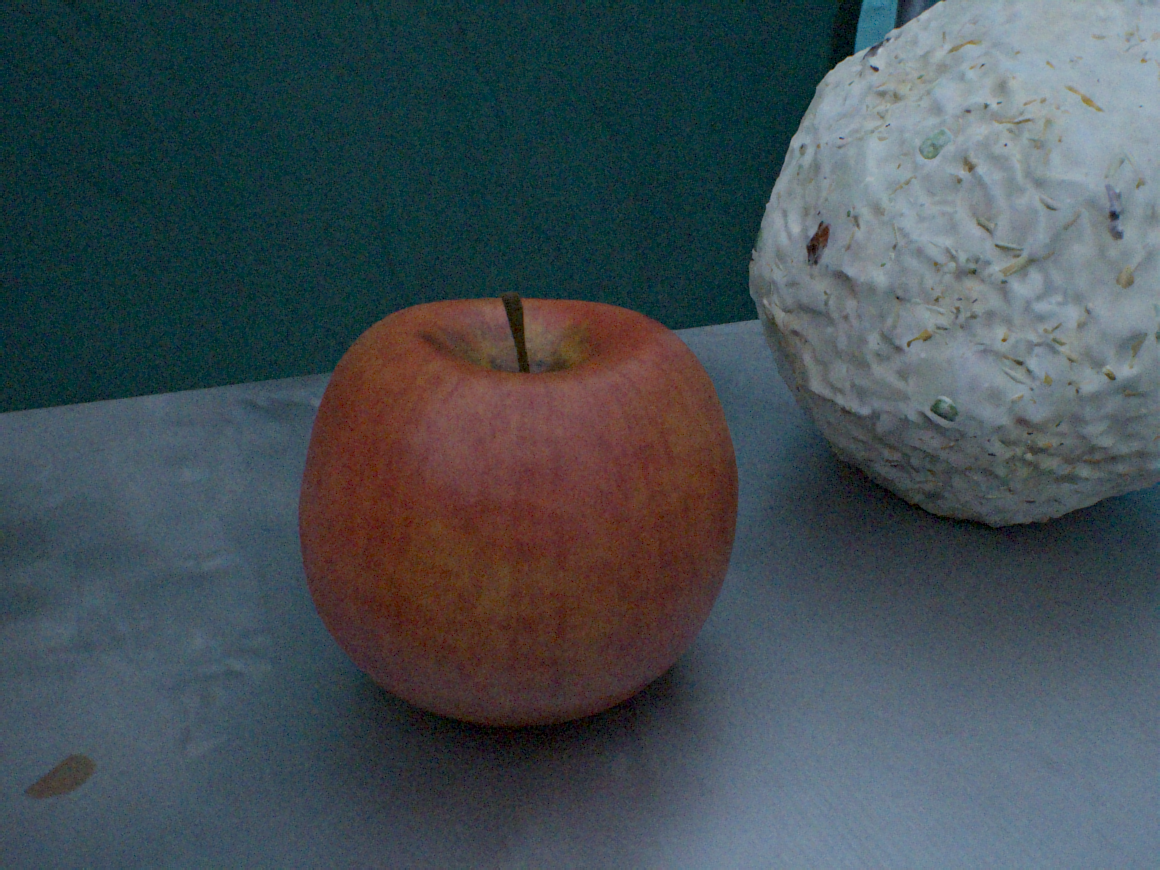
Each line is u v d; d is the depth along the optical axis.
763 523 0.200
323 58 0.807
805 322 0.187
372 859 0.121
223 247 0.820
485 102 0.893
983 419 0.172
